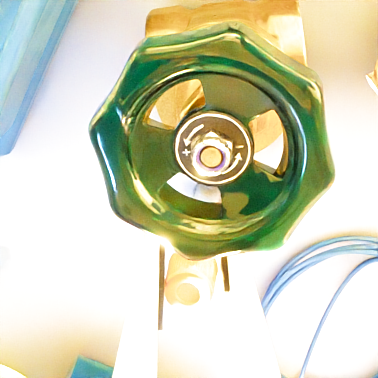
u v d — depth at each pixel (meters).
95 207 0.320
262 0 0.239
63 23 0.262
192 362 0.355
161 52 0.165
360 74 0.270
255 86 0.167
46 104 0.298
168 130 0.180
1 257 0.341
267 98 0.169
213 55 0.163
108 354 0.361
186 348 0.351
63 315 0.353
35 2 0.216
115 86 0.172
